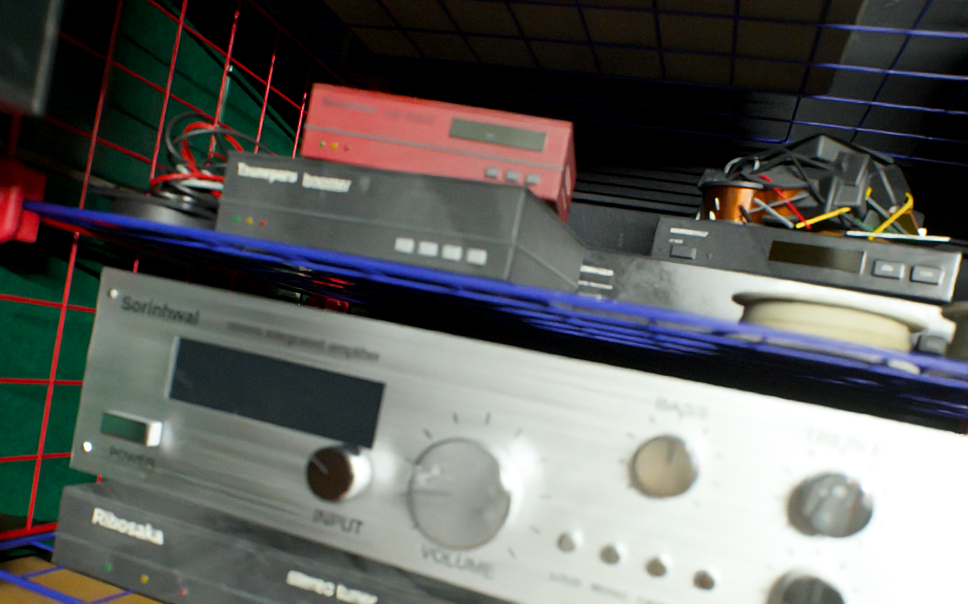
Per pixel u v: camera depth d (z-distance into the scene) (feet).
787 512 0.942
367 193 1.158
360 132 1.223
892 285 1.395
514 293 0.957
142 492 1.309
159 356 1.231
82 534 1.232
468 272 1.098
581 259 1.425
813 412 0.933
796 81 1.556
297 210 1.200
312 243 1.192
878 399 1.696
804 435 0.936
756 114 1.972
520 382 1.046
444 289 1.154
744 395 0.957
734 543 0.961
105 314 1.264
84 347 1.629
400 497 1.102
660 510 0.989
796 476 0.939
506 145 1.184
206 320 1.203
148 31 1.601
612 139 2.081
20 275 1.440
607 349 2.024
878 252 1.405
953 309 1.008
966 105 1.829
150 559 1.197
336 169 1.177
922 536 0.896
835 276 1.433
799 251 1.470
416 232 1.128
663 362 2.045
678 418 0.982
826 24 1.284
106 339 1.264
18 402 1.498
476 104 2.193
